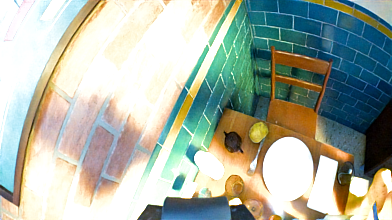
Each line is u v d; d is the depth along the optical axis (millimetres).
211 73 667
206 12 540
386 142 374
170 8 401
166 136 523
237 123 775
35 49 139
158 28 389
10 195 89
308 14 600
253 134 651
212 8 568
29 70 137
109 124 339
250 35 982
